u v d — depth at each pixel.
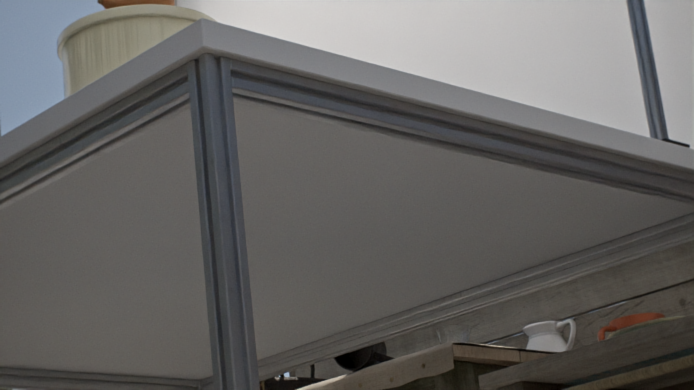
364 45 3.147
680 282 3.390
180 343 2.967
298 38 3.298
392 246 2.476
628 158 2.166
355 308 2.849
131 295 2.589
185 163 1.993
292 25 3.317
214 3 3.525
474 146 1.947
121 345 2.929
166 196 2.112
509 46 2.864
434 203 2.278
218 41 1.665
